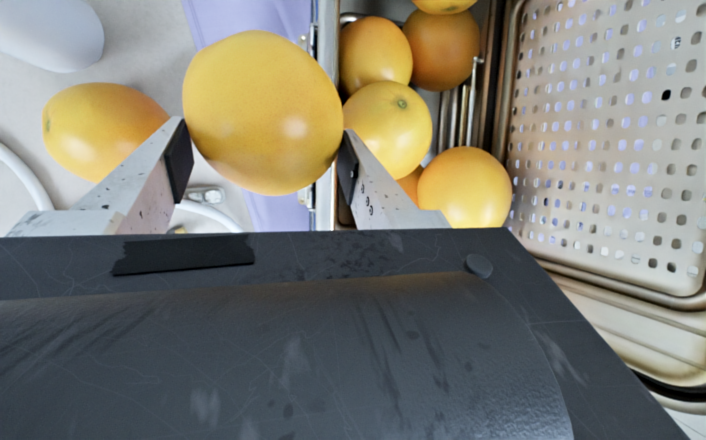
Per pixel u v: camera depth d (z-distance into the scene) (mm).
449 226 95
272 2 249
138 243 60
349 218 298
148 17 225
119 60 224
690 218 156
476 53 246
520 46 221
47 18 147
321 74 127
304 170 128
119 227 75
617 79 182
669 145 160
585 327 63
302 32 259
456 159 209
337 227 292
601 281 192
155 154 106
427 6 208
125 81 227
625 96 174
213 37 240
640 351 175
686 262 158
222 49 113
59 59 174
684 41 154
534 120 216
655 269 168
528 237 225
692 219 155
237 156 117
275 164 121
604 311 188
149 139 113
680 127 157
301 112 116
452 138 317
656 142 1226
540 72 217
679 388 168
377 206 108
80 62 188
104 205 82
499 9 235
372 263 67
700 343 155
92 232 70
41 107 215
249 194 267
